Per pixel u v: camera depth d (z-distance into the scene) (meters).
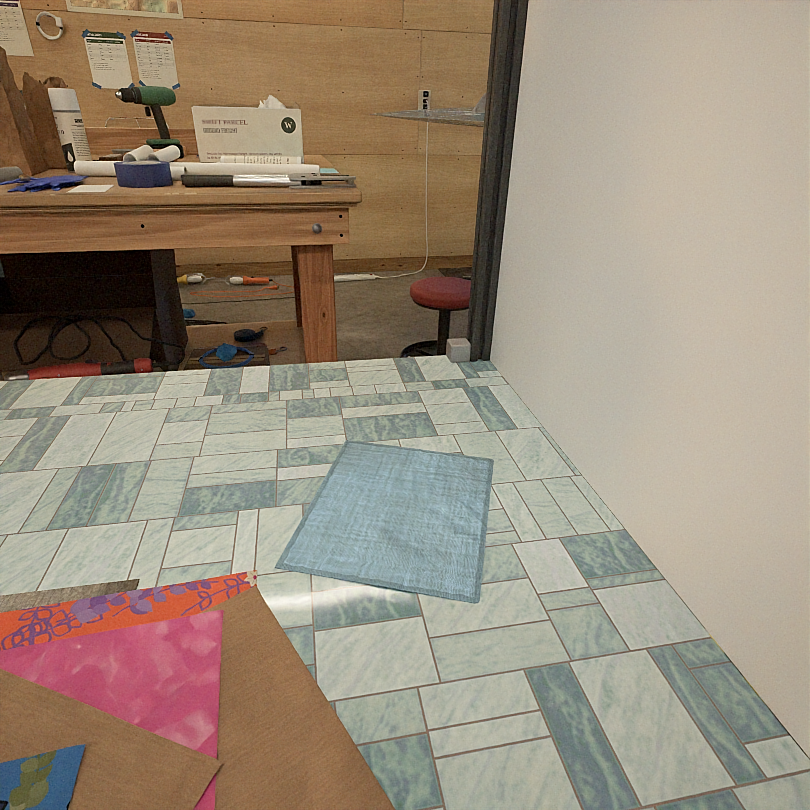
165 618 0.375
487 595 0.400
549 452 0.571
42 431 0.588
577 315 0.521
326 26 3.258
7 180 1.252
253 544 0.442
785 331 0.297
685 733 0.313
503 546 0.446
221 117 1.584
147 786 0.279
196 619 0.372
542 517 0.479
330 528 0.459
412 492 0.505
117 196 1.140
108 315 1.659
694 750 0.305
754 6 0.301
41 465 0.533
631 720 0.320
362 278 3.826
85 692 0.323
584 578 0.417
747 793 0.286
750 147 0.311
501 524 0.470
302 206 1.241
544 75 0.552
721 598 0.360
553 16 0.525
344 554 0.432
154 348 1.770
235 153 1.637
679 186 0.370
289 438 0.585
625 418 0.454
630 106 0.417
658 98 0.385
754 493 0.326
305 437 0.588
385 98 3.512
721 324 0.342
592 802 0.281
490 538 0.454
